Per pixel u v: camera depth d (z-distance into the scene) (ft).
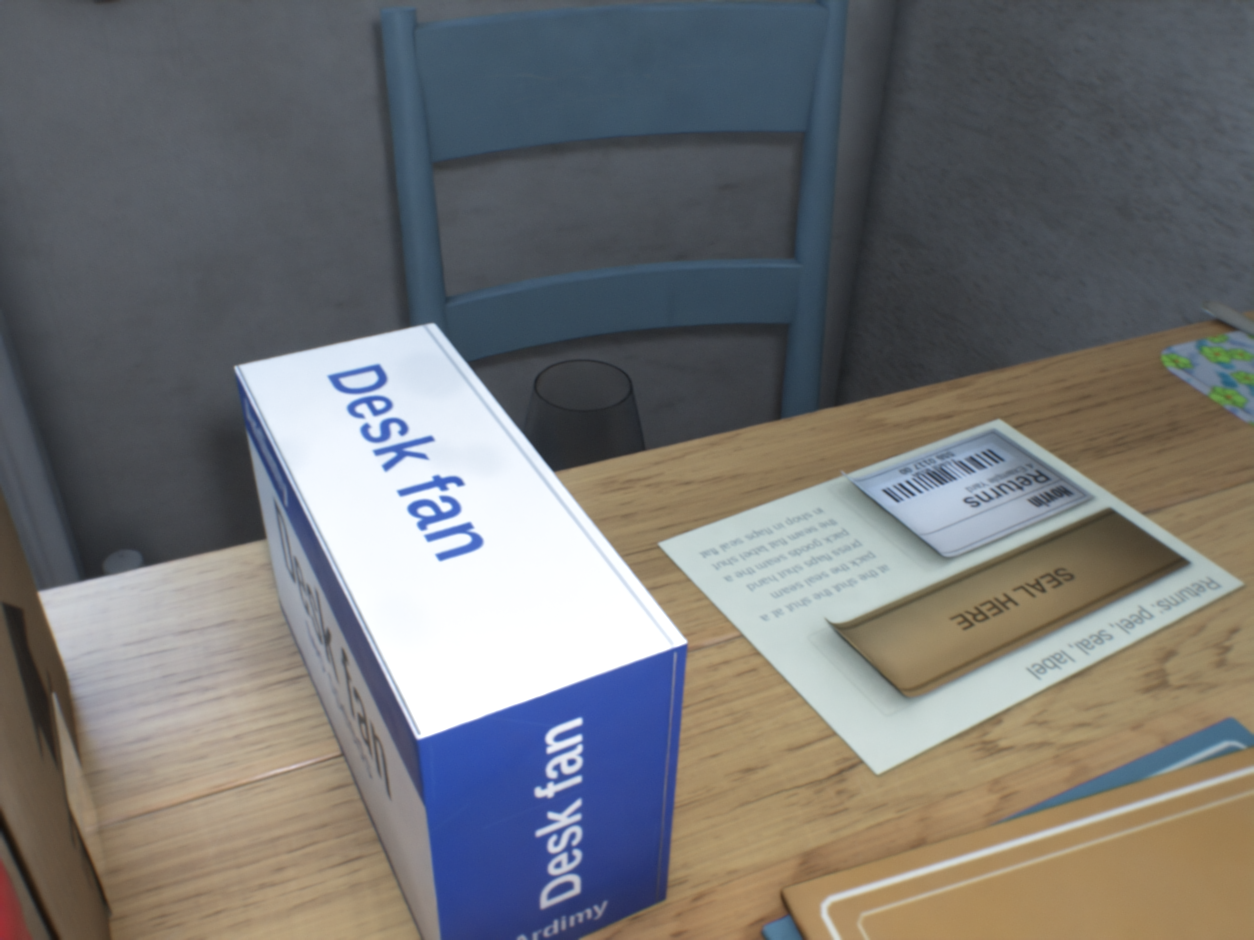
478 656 0.987
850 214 4.768
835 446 1.922
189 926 1.188
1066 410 2.032
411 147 2.646
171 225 3.676
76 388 3.842
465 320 2.912
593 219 4.290
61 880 0.932
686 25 2.770
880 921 1.183
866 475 1.844
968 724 1.435
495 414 1.286
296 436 1.241
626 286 3.055
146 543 4.273
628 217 4.347
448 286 4.199
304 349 4.104
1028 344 4.057
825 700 1.461
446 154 2.730
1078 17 3.529
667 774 1.103
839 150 4.569
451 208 4.036
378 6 3.566
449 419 1.276
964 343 4.380
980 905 1.201
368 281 4.060
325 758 1.372
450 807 0.977
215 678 1.466
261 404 1.289
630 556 1.681
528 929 1.134
